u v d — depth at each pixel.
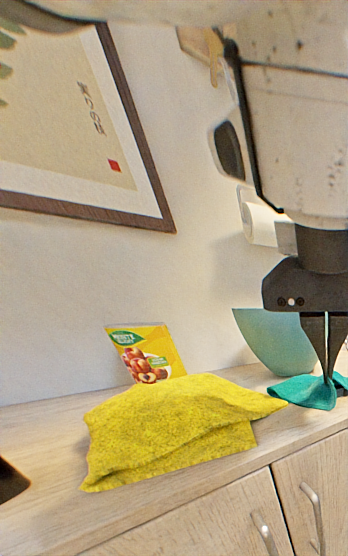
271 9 0.080
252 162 0.126
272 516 0.253
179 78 0.293
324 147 0.108
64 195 0.263
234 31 0.298
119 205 0.292
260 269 0.447
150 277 0.349
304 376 0.367
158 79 0.283
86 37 0.235
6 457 0.203
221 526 0.209
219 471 0.186
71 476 0.181
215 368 0.465
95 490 0.163
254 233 0.373
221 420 0.227
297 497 0.270
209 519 0.196
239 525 0.224
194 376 0.291
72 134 0.251
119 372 0.369
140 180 0.295
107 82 0.253
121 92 0.261
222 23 0.066
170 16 0.063
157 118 0.294
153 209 0.313
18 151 0.235
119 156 0.277
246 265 0.428
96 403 0.310
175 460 0.192
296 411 0.287
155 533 0.168
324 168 0.114
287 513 0.270
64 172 0.257
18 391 0.308
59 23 0.086
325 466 0.283
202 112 0.317
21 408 0.296
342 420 0.268
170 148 0.311
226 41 0.094
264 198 0.141
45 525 0.141
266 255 0.444
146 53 0.270
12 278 0.271
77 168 0.262
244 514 0.222
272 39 0.087
